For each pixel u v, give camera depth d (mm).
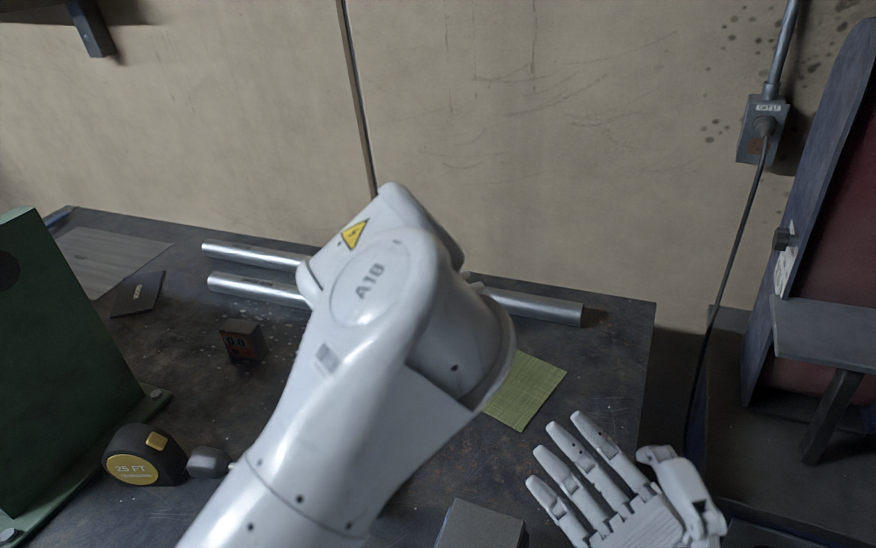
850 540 742
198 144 1512
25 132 1794
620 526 382
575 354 811
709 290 1164
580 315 834
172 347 909
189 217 1715
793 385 864
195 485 687
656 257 1167
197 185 1613
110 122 1602
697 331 1234
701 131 989
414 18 1075
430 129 1201
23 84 1656
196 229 1236
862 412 868
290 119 1337
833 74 706
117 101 1540
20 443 652
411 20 1079
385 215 340
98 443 744
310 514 259
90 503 680
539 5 974
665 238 1135
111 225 1289
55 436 689
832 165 649
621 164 1081
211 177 1569
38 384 659
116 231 1262
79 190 1865
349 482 266
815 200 683
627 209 1130
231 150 1476
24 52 1572
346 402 262
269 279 1046
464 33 1053
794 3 816
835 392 737
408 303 261
